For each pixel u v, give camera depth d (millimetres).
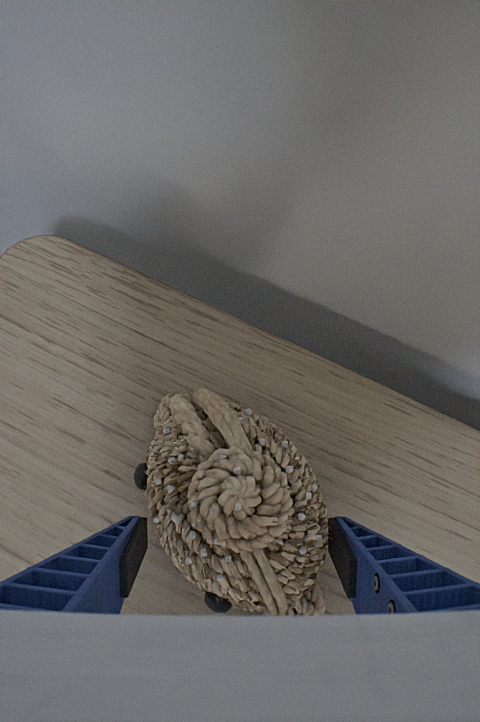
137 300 207
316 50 117
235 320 205
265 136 149
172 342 202
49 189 237
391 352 220
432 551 177
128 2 129
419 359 214
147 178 194
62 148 202
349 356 241
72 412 193
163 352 201
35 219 273
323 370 198
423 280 170
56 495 183
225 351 201
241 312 254
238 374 198
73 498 183
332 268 189
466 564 176
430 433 190
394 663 51
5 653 52
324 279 197
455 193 134
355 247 172
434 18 98
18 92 183
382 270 176
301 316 230
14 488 184
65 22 144
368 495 183
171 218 210
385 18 103
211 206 191
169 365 199
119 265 213
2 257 214
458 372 208
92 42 146
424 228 150
